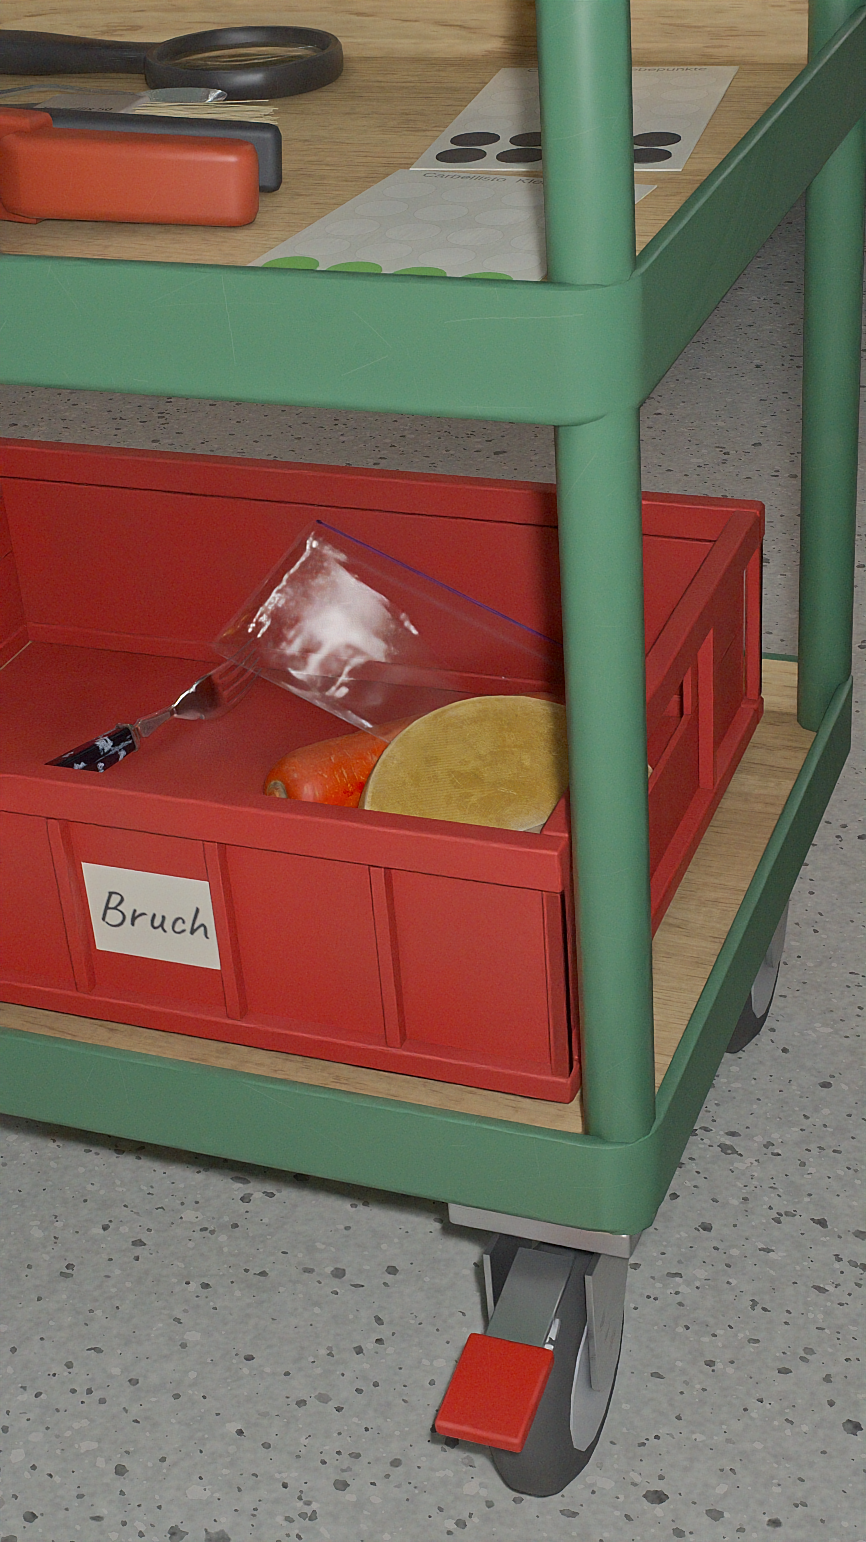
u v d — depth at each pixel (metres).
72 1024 0.892
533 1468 0.816
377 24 0.976
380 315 0.637
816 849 1.240
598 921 0.723
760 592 1.010
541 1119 0.821
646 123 0.848
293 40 0.978
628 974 0.733
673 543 1.006
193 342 0.663
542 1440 0.811
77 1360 0.941
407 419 1.838
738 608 1.004
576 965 0.821
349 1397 0.912
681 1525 0.845
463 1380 0.780
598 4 0.577
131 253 0.752
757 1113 1.049
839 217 0.925
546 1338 0.793
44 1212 1.023
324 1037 0.838
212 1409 0.912
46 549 1.134
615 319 0.620
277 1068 0.858
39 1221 1.018
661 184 0.779
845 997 1.122
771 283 2.069
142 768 1.040
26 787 0.826
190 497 1.087
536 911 0.780
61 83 0.974
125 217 0.765
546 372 0.628
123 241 0.765
